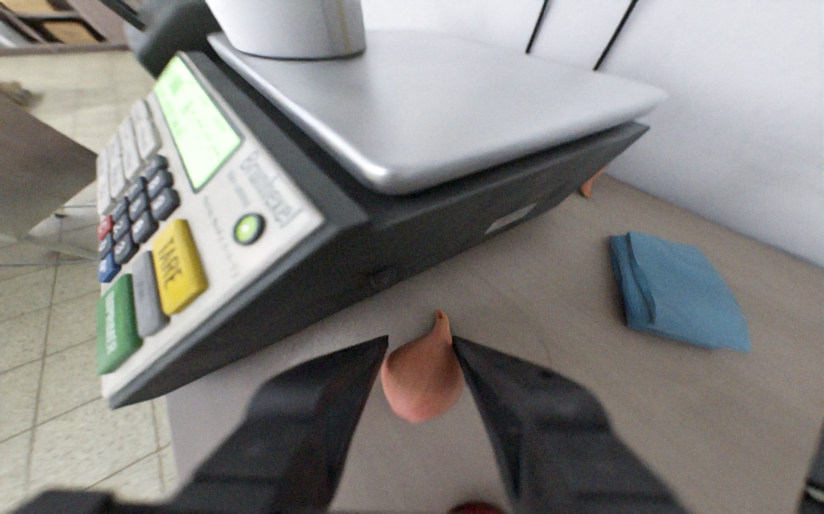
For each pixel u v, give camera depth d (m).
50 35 2.802
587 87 0.117
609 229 0.223
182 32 0.165
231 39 0.123
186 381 0.110
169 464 0.596
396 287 0.170
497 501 0.103
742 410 0.130
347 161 0.072
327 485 0.062
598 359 0.145
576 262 0.194
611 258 0.198
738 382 0.140
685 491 0.108
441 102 0.093
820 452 0.504
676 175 0.248
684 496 0.107
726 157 0.214
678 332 0.143
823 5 0.146
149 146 0.127
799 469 0.115
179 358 0.081
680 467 0.114
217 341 0.085
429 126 0.078
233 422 0.116
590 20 0.228
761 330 0.163
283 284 0.071
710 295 0.154
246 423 0.051
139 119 0.150
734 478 0.112
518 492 0.059
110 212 0.145
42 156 0.701
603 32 0.226
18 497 0.548
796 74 0.166
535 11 0.256
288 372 0.065
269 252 0.065
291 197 0.066
